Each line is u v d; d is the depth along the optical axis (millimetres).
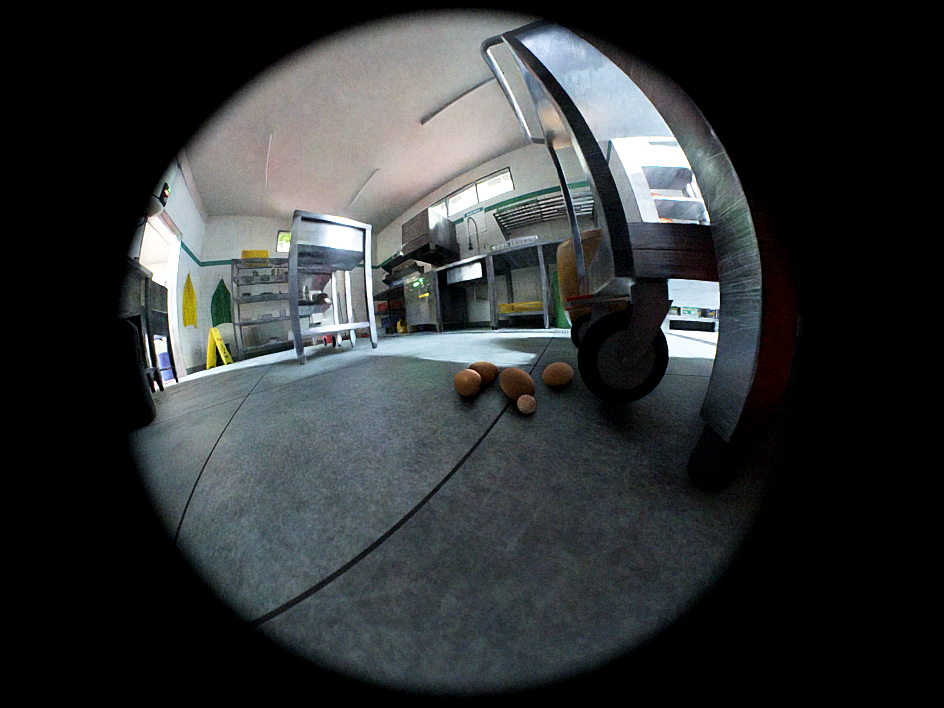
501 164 1703
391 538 59
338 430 165
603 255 143
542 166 1418
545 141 314
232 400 205
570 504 70
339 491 86
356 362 590
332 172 1409
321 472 100
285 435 138
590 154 82
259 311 1893
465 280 1942
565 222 1552
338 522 62
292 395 266
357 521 66
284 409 203
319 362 664
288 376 429
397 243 3392
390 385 321
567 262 528
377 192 2227
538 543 52
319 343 3013
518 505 79
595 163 84
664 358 116
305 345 2752
